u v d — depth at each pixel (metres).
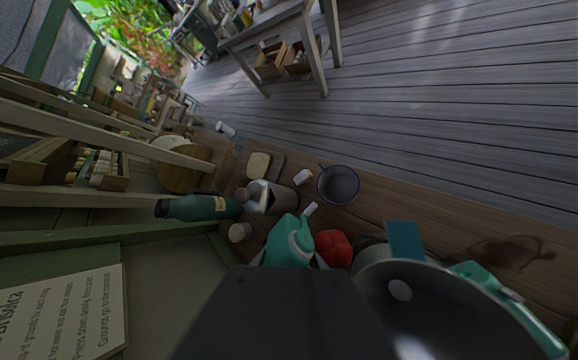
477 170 0.752
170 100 2.628
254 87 2.221
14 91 0.433
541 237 0.169
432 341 0.110
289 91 1.743
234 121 2.328
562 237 0.161
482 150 0.757
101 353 0.161
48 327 0.160
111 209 0.465
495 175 0.713
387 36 1.200
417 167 0.897
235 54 1.393
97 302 0.201
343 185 0.314
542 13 0.733
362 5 1.420
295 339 0.062
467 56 0.876
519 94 0.724
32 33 1.995
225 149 0.606
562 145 0.619
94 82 3.593
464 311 0.098
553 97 0.660
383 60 1.173
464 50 0.891
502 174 0.701
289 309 0.077
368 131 1.114
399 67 1.090
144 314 0.259
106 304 0.203
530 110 0.692
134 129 0.695
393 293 0.147
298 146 1.467
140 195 0.451
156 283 0.316
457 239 0.208
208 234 0.492
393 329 0.122
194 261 0.422
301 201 0.367
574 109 0.620
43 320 0.163
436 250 0.217
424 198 0.238
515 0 0.804
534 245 0.171
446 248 0.212
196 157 0.606
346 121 1.235
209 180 0.623
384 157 1.012
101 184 0.381
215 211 0.387
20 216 0.300
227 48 1.329
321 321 0.069
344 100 1.292
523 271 0.171
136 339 0.225
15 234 0.217
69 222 0.343
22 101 0.621
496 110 0.759
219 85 3.070
